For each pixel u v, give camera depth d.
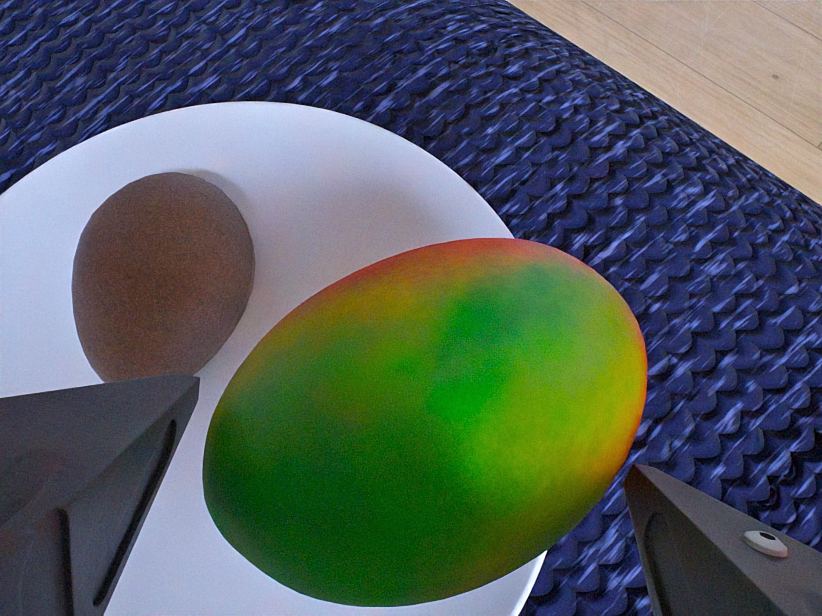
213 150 0.257
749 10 1.100
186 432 0.241
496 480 0.091
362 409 0.084
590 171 0.276
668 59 1.072
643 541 0.110
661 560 0.105
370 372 0.087
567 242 0.263
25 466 0.071
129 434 0.083
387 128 0.288
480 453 0.089
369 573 0.091
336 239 0.259
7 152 0.297
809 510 0.221
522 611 0.215
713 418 0.234
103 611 0.084
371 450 0.083
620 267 0.258
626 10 1.115
